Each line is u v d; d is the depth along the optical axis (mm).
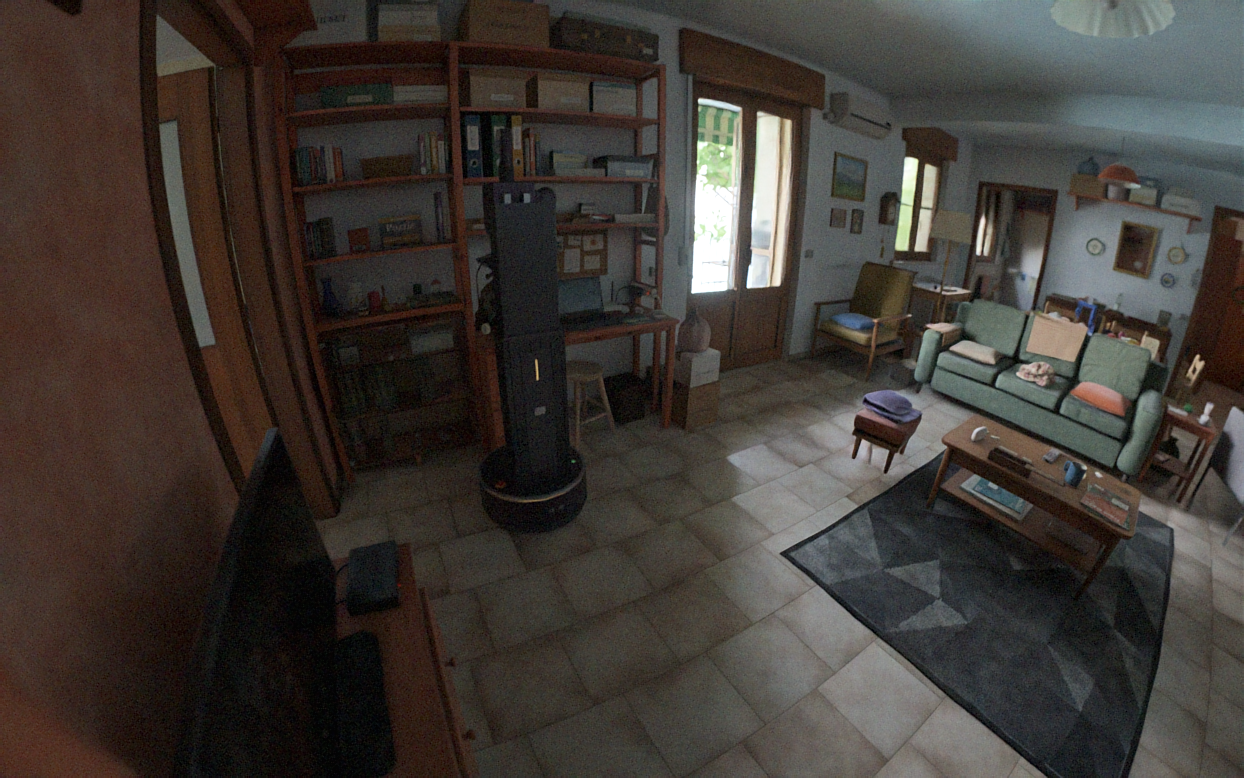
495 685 1242
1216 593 953
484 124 2079
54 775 71
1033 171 3911
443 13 1834
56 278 370
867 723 1039
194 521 697
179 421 719
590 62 2090
